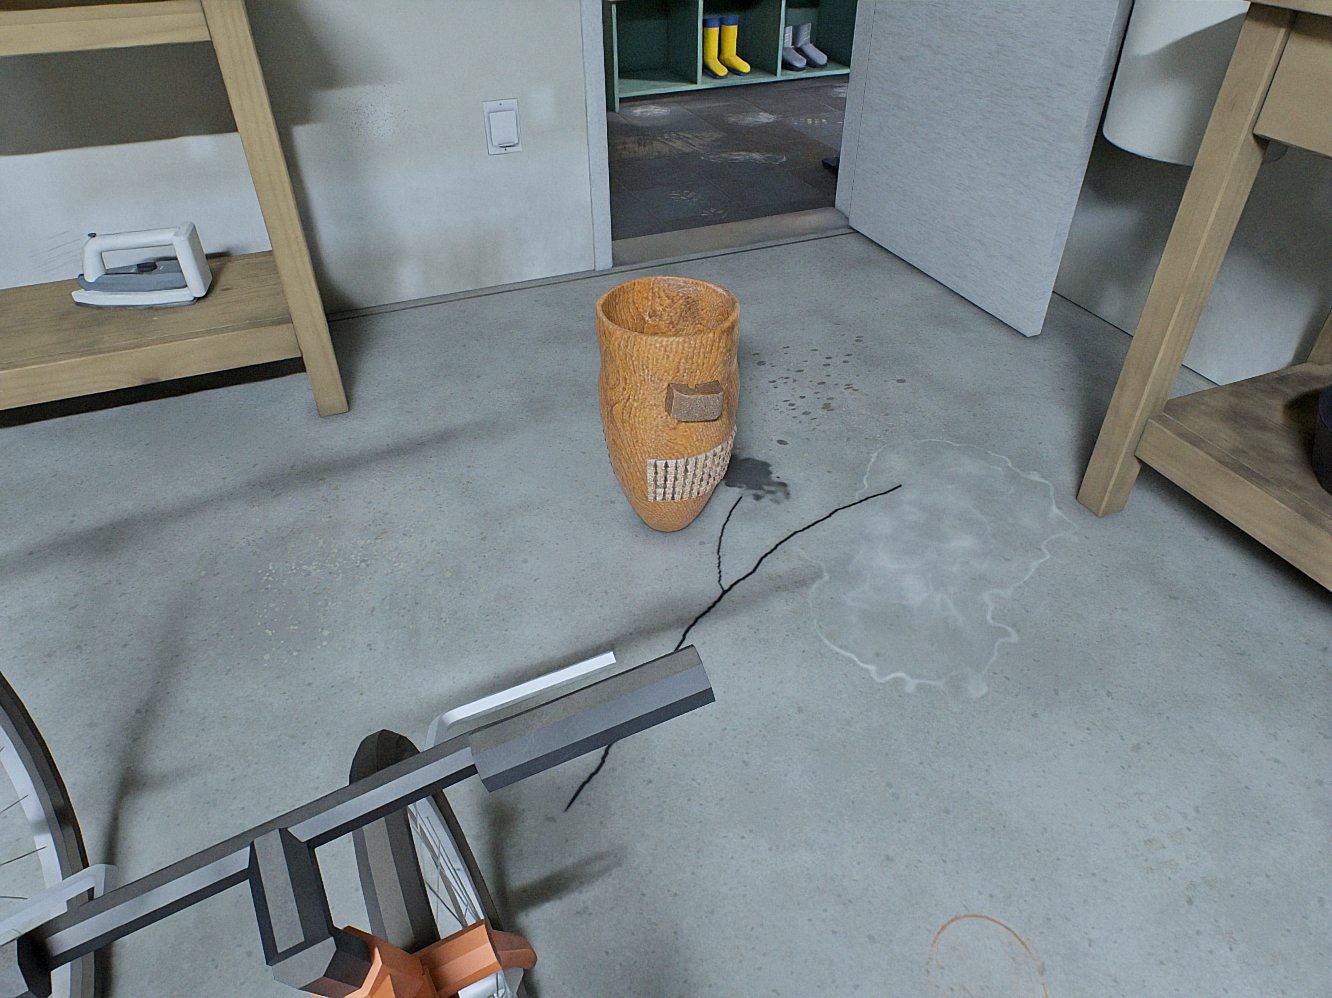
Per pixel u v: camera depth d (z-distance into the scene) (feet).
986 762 4.145
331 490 5.806
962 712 4.373
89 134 6.437
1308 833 3.855
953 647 4.710
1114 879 3.693
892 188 8.537
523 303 7.974
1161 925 3.541
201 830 3.882
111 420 6.476
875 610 4.928
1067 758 4.161
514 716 1.422
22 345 5.858
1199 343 6.898
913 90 7.926
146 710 4.398
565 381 6.894
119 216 6.800
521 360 7.156
